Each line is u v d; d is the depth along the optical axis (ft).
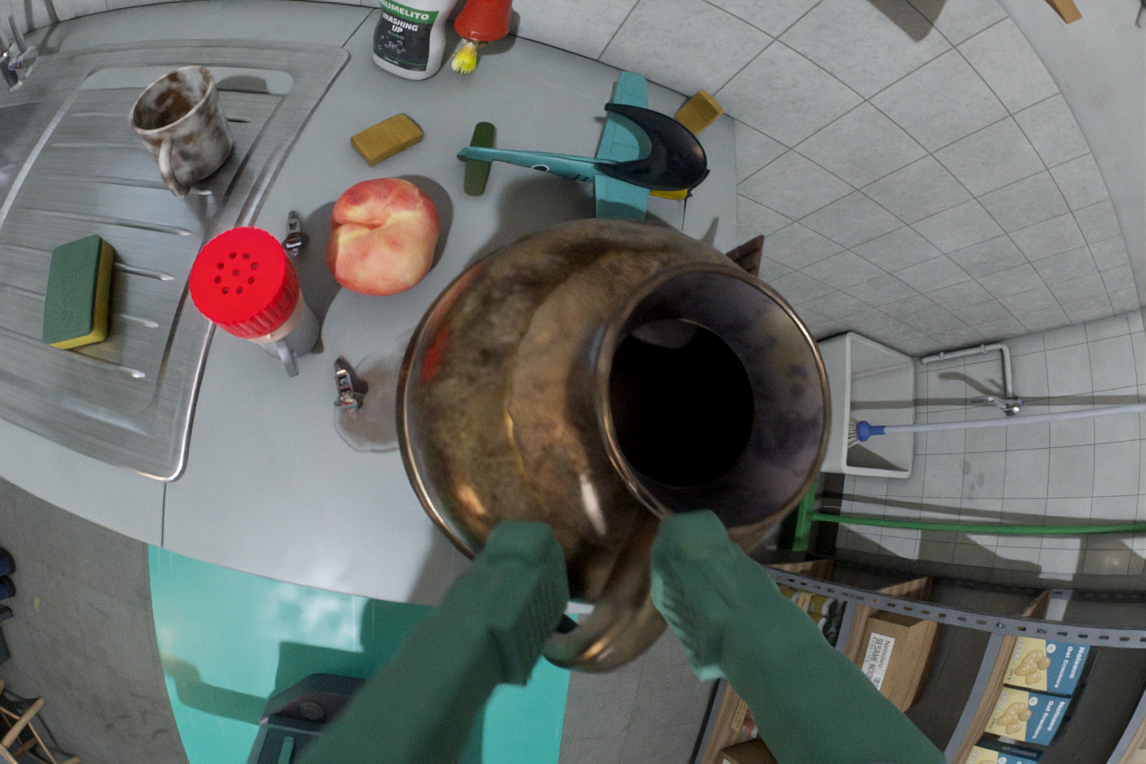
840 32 1.126
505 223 1.288
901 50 1.100
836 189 2.091
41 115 0.661
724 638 0.260
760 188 2.249
